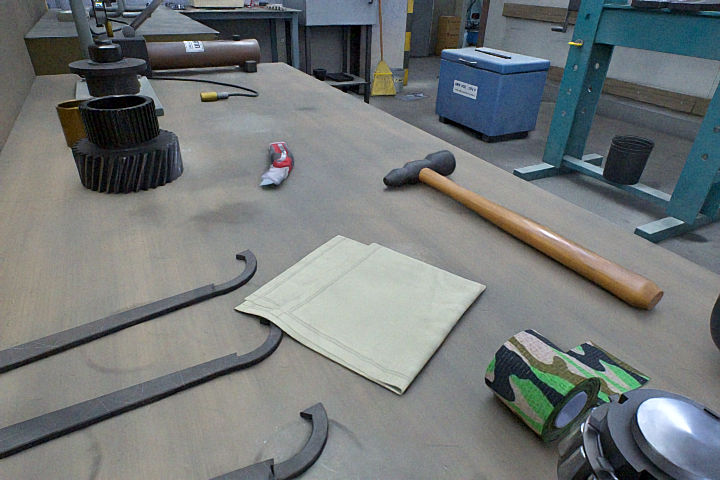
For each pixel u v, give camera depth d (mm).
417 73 6257
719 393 332
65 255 468
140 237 503
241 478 261
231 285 420
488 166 721
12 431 283
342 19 4143
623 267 431
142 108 591
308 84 1217
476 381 336
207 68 1377
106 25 1166
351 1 4104
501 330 385
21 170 658
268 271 452
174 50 1242
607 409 217
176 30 1526
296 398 318
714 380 343
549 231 485
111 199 583
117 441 286
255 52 1337
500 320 396
